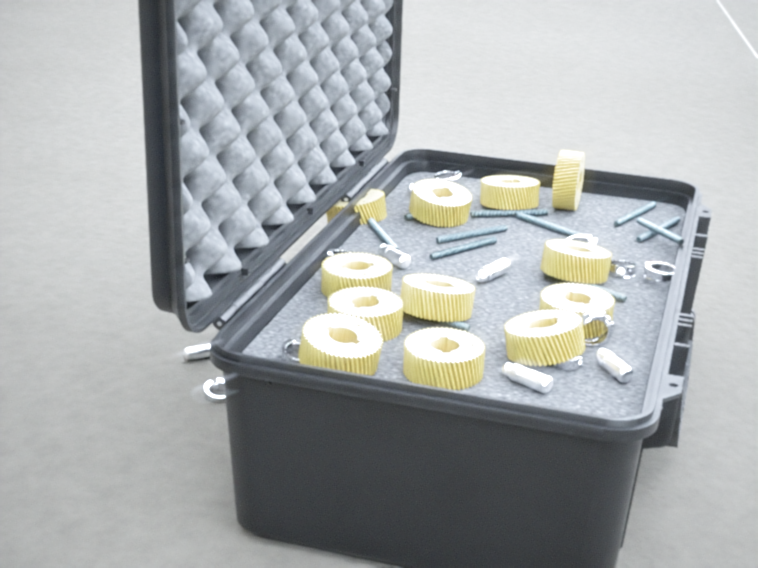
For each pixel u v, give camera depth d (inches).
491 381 32.81
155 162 30.64
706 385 44.25
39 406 40.94
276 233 38.41
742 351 46.94
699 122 76.70
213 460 38.29
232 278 35.15
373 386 30.83
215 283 34.40
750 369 45.56
